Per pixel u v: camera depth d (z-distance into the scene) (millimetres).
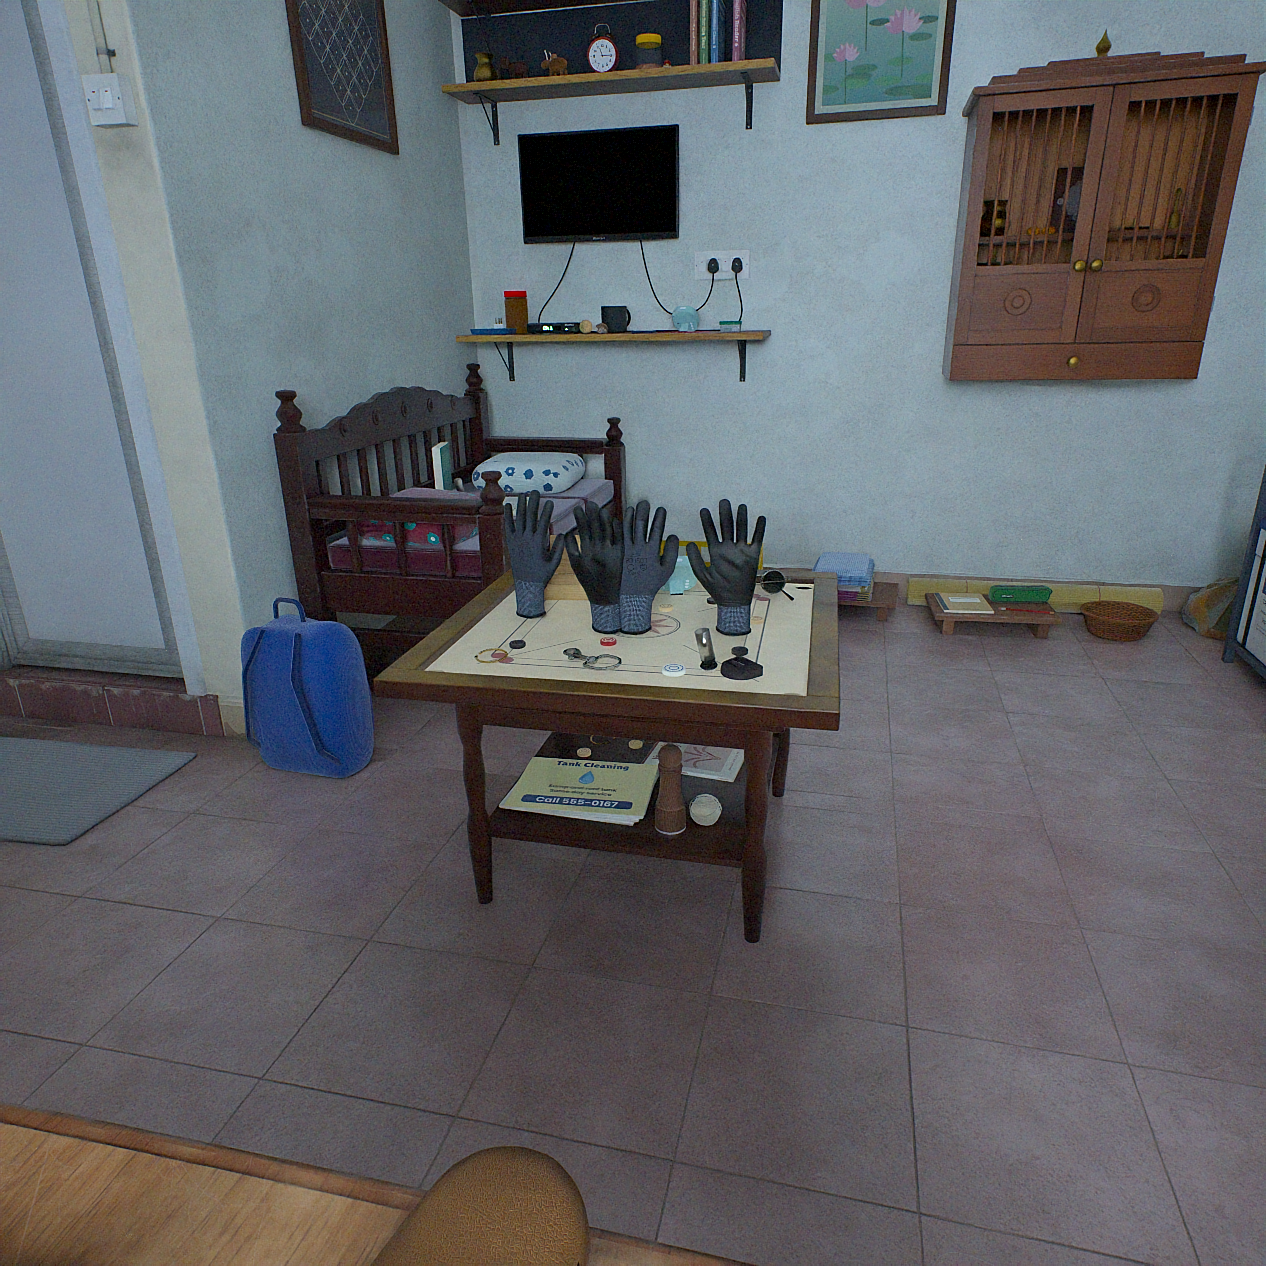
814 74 2914
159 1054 1365
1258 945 1556
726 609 1628
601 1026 1397
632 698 1356
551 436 3551
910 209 2995
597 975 1504
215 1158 347
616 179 3121
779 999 1445
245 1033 1400
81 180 1943
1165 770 2131
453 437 3197
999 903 1668
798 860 1805
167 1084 1313
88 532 2348
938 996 1447
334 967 1535
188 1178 339
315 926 1638
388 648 2960
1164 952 1540
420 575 2349
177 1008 1454
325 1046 1371
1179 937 1576
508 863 1812
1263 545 2569
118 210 1961
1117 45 2728
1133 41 2716
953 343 2808
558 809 1676
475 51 3144
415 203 2968
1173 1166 1165
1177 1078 1294
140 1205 329
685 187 3134
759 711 1320
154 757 2258
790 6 2888
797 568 3486
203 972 1531
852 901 1679
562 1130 1224
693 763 1857
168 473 2157
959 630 3065
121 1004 1466
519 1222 279
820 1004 1434
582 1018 1414
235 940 1607
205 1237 317
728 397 3337
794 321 3195
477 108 3211
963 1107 1250
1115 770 2134
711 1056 1338
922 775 2124
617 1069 1318
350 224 2607
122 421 2200
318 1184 336
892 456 3270
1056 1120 1230
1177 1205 1118
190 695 2352
